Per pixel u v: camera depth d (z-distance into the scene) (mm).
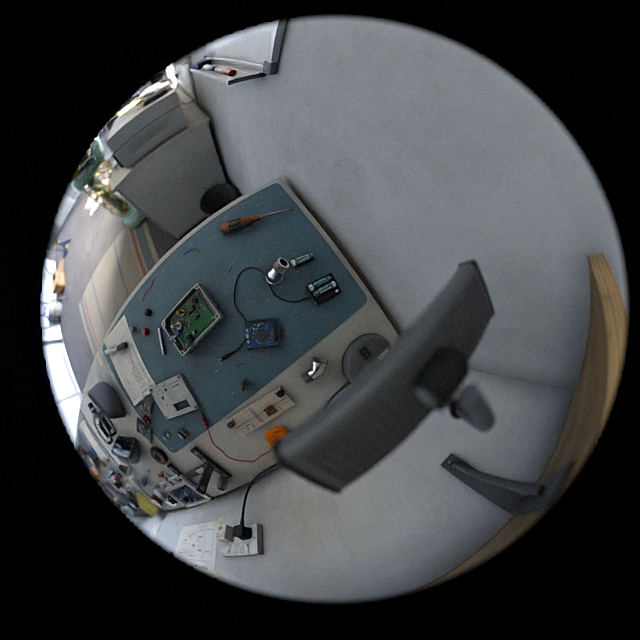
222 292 318
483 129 56
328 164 242
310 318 368
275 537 126
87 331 518
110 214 608
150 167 330
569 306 67
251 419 315
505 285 142
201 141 450
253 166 469
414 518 104
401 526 100
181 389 268
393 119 110
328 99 127
